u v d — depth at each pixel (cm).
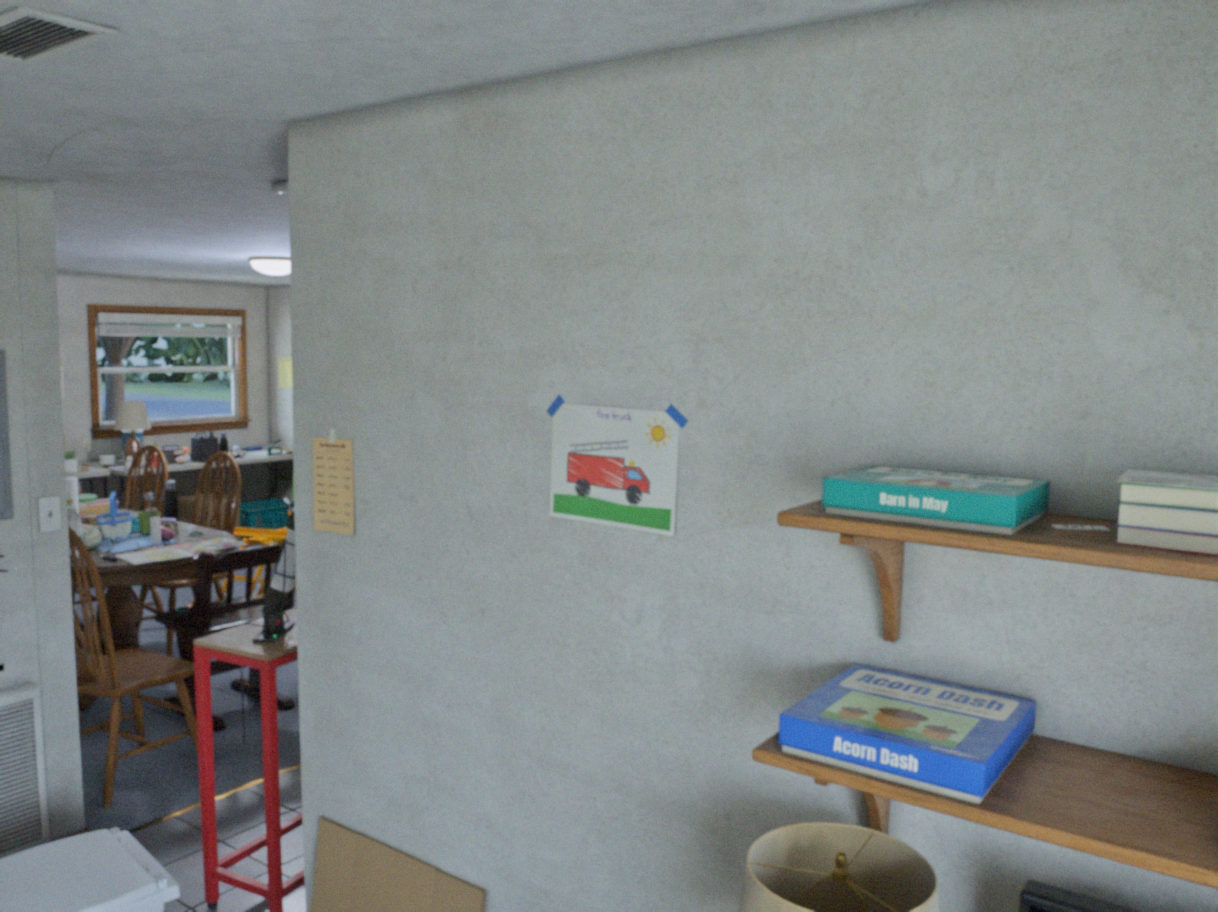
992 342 139.5
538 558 192.4
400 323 209.6
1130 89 126.5
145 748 387.6
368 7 143.0
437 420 205.5
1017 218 136.1
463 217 196.5
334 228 219.5
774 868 144.6
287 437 948.9
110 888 236.2
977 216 139.2
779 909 124.7
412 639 215.6
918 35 141.8
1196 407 125.3
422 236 203.6
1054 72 131.7
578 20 149.7
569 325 183.3
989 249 138.6
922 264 144.3
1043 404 136.2
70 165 282.8
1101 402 131.8
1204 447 125.1
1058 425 135.2
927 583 147.8
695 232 166.1
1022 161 135.0
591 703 187.7
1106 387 131.3
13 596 316.7
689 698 174.6
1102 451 132.2
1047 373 135.5
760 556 164.0
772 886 145.2
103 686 376.5
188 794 385.9
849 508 131.4
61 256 622.5
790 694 162.8
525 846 201.0
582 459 183.9
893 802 153.8
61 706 332.0
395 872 223.4
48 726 328.8
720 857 173.5
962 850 147.9
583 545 185.6
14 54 164.7
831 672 158.2
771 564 162.9
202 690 299.0
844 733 127.5
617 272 176.0
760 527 163.6
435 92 196.6
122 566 445.4
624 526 179.5
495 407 195.7
